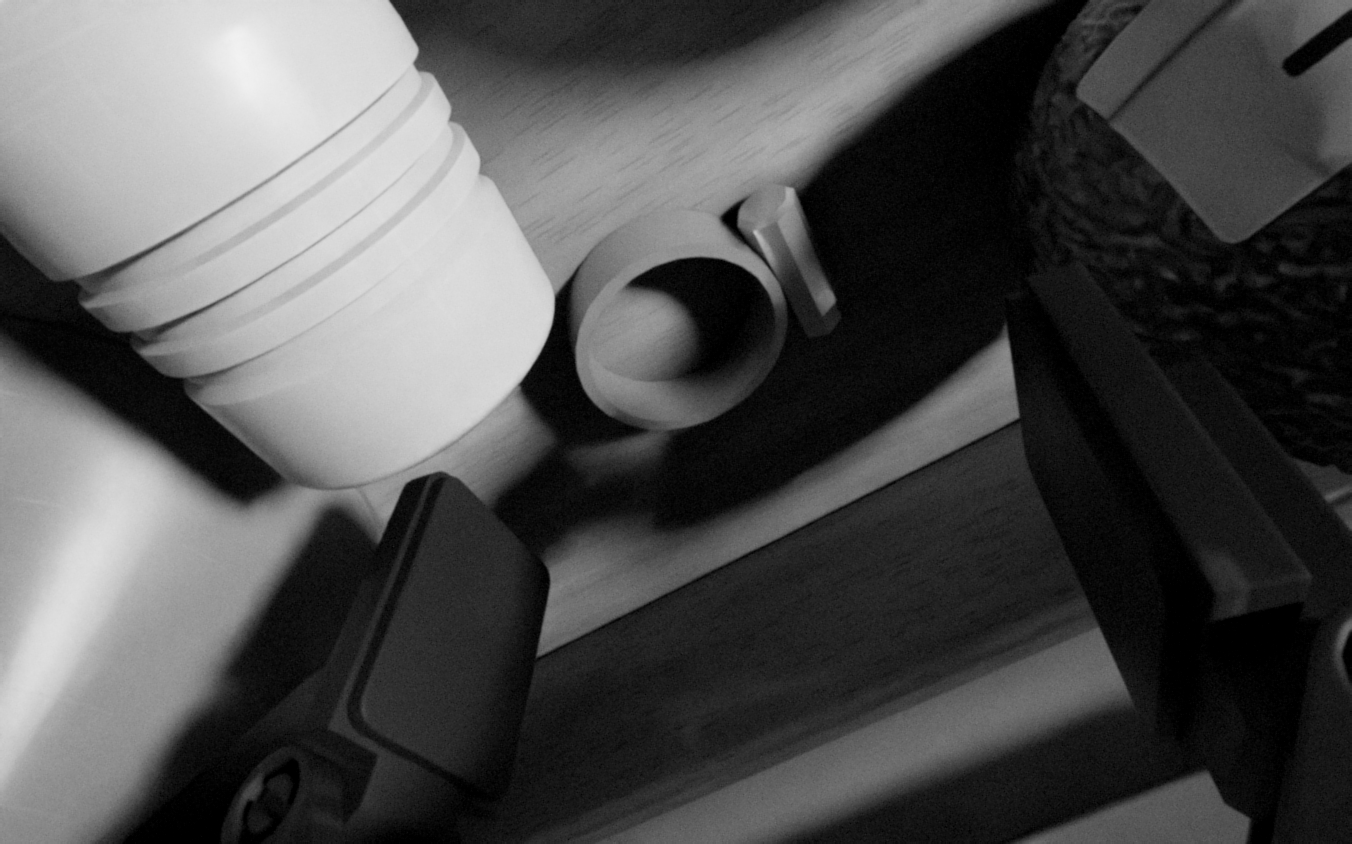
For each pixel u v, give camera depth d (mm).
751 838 161
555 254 113
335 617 143
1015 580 150
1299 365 70
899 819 150
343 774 78
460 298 71
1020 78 110
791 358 141
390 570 86
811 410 154
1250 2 66
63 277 60
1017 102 113
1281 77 64
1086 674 149
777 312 116
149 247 56
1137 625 55
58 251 57
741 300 128
